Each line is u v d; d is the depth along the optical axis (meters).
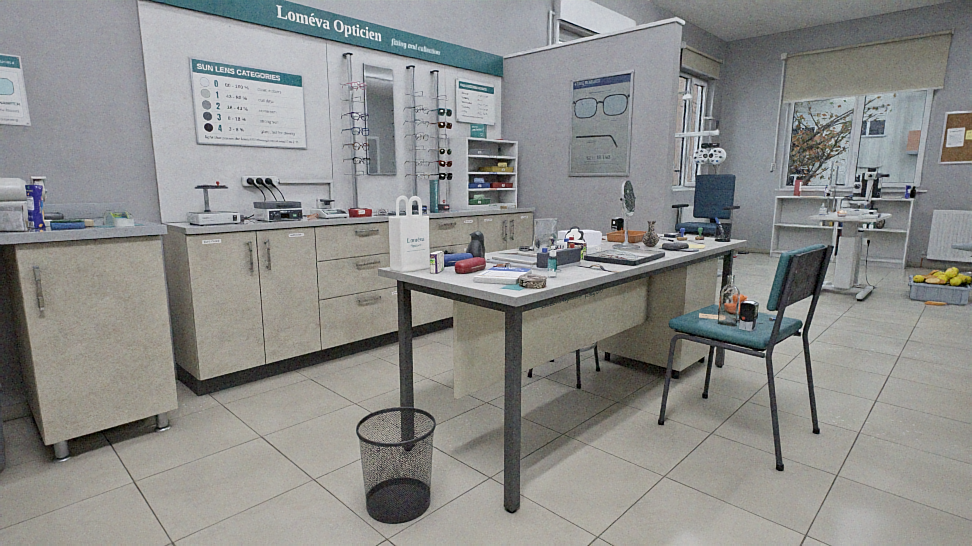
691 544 1.558
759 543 1.564
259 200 3.013
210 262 2.516
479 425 2.304
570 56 3.924
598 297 2.493
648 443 2.151
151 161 2.630
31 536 1.594
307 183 3.212
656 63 3.470
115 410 2.071
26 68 2.259
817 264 2.095
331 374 2.904
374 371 2.950
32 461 2.014
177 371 2.820
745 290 5.139
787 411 2.455
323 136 3.251
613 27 5.375
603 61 3.739
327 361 3.111
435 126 3.820
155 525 1.641
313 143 3.209
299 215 2.873
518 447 1.668
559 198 4.154
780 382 2.806
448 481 1.878
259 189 2.953
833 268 6.431
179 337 2.705
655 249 2.524
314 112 3.190
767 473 1.936
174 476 1.910
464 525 1.640
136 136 2.573
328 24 3.166
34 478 1.900
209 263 2.513
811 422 2.344
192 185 2.751
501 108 4.423
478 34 4.131
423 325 3.632
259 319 2.723
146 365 2.129
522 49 4.524
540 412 2.434
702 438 2.195
